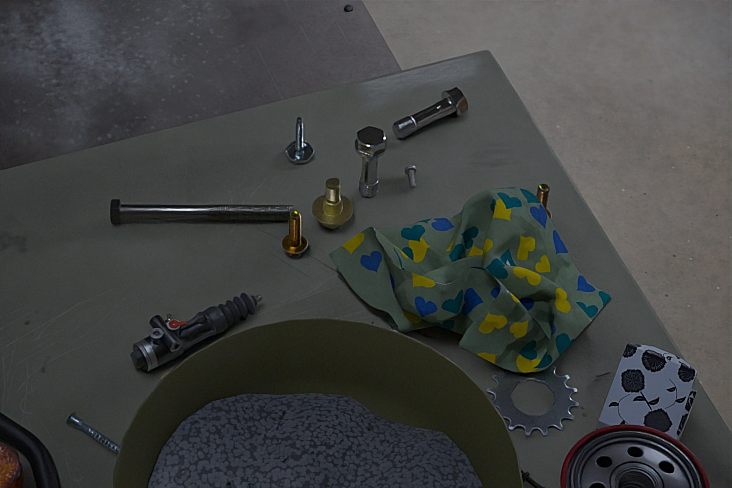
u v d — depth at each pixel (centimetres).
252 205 134.7
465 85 146.7
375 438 116.5
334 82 229.5
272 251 133.3
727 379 208.2
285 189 137.8
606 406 117.9
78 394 123.6
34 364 125.2
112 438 121.1
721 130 237.2
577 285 131.3
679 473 110.8
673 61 246.3
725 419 204.2
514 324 124.0
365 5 252.2
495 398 124.1
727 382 207.9
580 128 236.5
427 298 123.1
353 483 113.8
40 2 238.3
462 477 113.6
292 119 143.2
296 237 131.5
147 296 129.9
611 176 230.5
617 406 117.7
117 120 223.3
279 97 227.2
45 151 219.1
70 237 133.6
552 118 237.6
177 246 133.3
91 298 129.6
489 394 124.8
